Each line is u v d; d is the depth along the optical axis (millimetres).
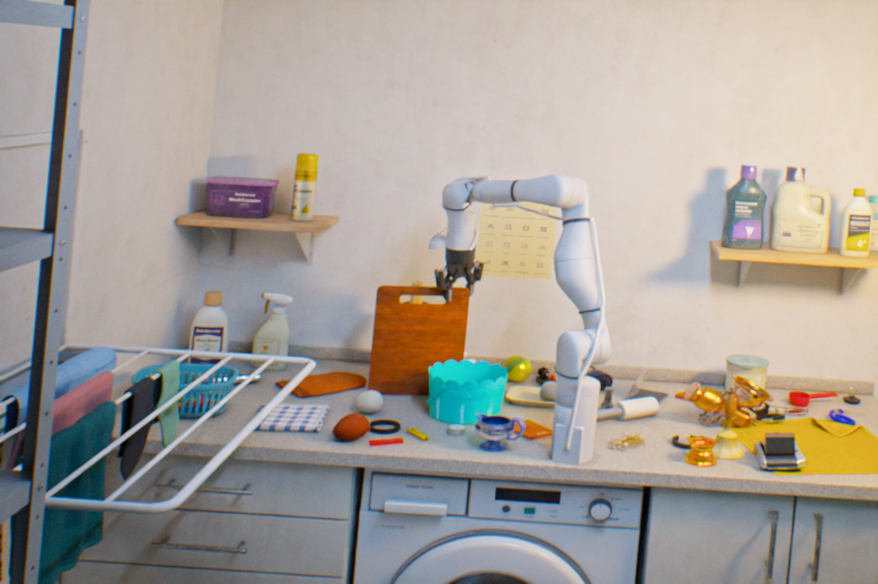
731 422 2371
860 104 2926
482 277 2938
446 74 2935
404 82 2936
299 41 2938
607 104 2932
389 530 2287
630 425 2528
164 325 2732
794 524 2260
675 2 2929
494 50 2934
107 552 2272
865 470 2319
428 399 2502
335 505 2267
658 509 2262
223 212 2792
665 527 2262
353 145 2939
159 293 2680
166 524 2271
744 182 2797
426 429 2410
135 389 1867
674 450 2374
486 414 2478
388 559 2287
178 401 2458
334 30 2937
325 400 2572
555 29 2932
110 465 2271
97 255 2314
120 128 2368
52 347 1282
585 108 2933
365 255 2940
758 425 2584
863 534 2258
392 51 2936
